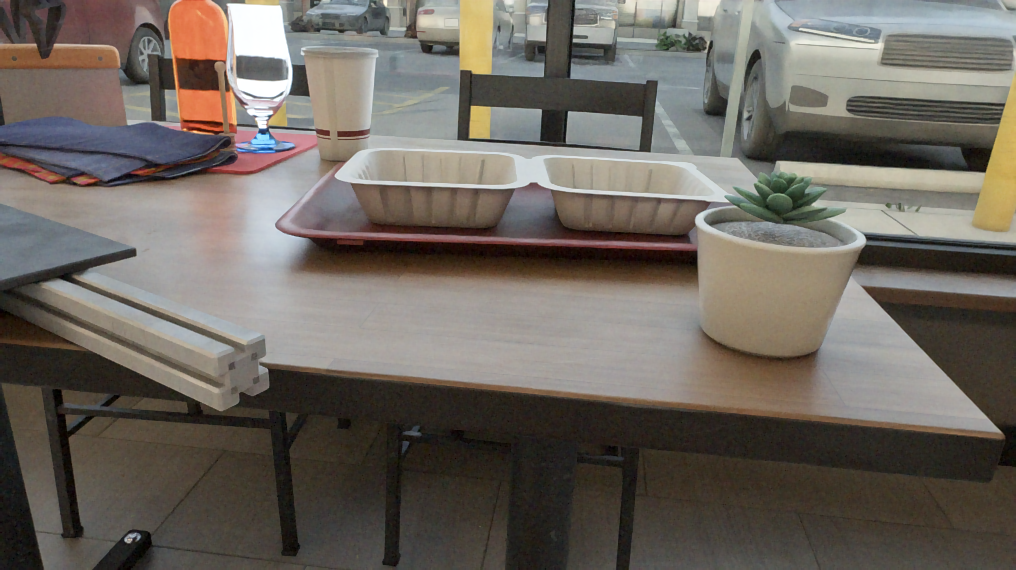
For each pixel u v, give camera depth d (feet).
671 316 1.565
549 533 2.704
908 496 5.081
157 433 5.419
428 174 2.434
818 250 1.267
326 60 2.792
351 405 1.280
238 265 1.749
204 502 4.691
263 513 4.614
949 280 4.891
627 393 1.233
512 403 1.241
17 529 3.128
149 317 1.198
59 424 4.093
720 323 1.406
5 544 3.101
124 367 1.309
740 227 1.455
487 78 4.659
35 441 5.248
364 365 1.288
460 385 1.244
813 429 1.191
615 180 2.459
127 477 4.900
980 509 4.977
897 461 1.193
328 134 2.925
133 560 4.083
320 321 1.459
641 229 2.095
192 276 1.666
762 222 1.503
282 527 4.209
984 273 5.069
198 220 2.092
